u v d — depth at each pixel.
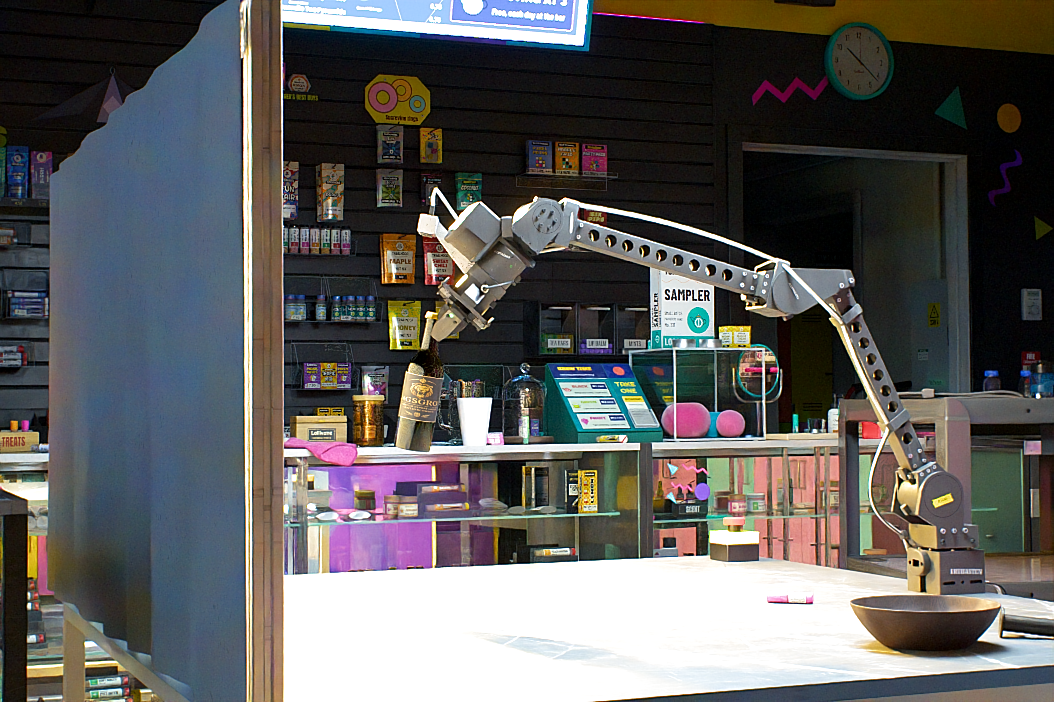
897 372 8.272
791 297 2.533
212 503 1.633
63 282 2.631
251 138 1.574
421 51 6.047
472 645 2.086
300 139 5.866
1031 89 7.098
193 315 1.773
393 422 5.785
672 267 2.509
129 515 2.077
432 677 1.843
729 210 6.513
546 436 4.522
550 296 6.208
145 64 5.675
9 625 1.912
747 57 6.581
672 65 6.432
